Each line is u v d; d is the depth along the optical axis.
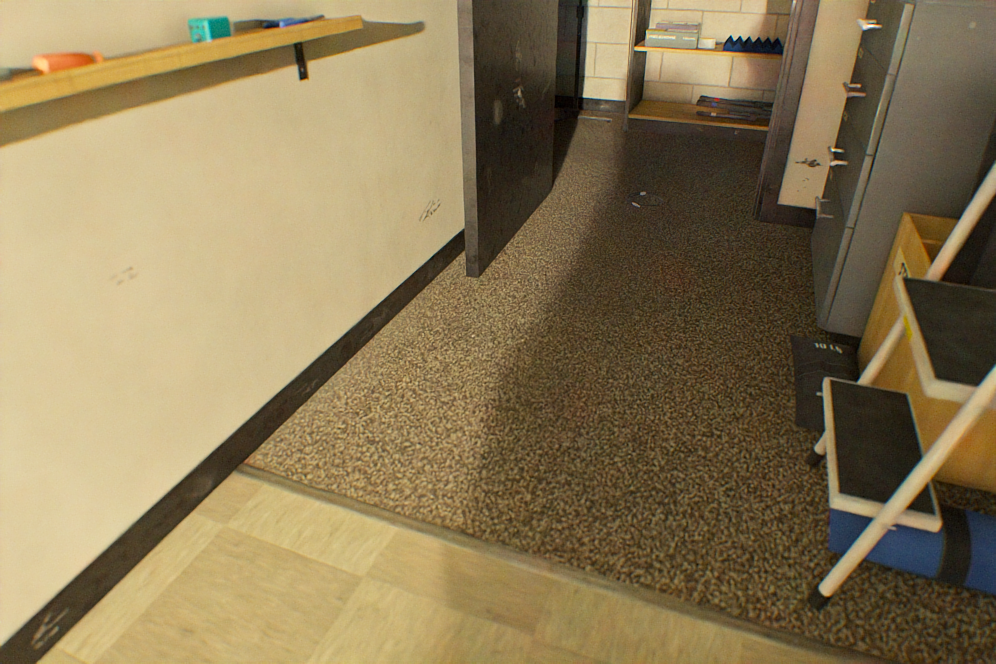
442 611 1.023
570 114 3.883
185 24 0.991
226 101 1.104
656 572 1.084
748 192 2.724
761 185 2.378
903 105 1.343
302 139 1.317
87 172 0.887
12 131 0.778
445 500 1.231
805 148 2.258
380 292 1.746
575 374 1.585
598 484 1.264
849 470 0.971
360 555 1.119
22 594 0.903
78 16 0.827
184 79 1.011
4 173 0.779
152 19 0.933
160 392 1.090
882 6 1.521
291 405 1.446
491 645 0.972
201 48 0.906
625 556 1.114
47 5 0.785
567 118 3.789
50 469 0.916
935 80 1.297
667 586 1.059
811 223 2.370
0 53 0.745
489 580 1.074
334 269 1.519
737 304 1.883
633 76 3.517
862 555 0.934
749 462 1.311
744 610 1.017
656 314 1.835
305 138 1.326
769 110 3.402
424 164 1.843
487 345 1.701
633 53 3.402
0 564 0.864
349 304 1.610
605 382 1.556
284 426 1.421
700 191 2.734
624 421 1.429
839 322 1.630
